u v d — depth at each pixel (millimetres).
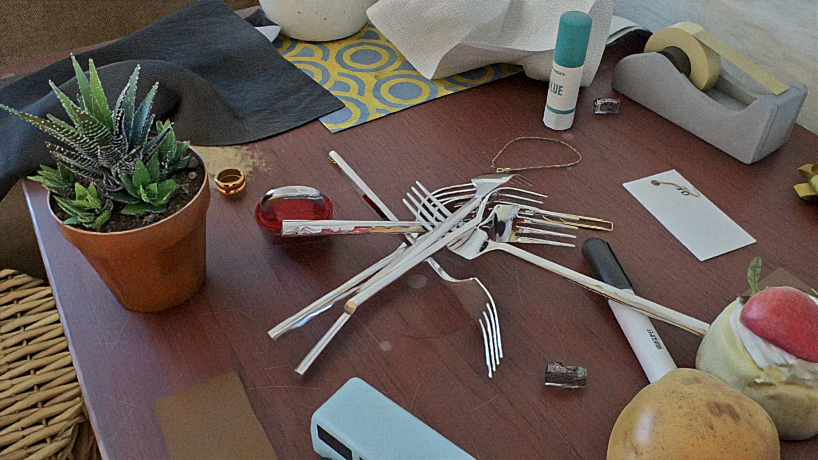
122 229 372
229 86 625
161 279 404
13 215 981
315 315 403
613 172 541
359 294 354
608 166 547
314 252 469
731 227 493
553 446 362
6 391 757
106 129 377
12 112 359
